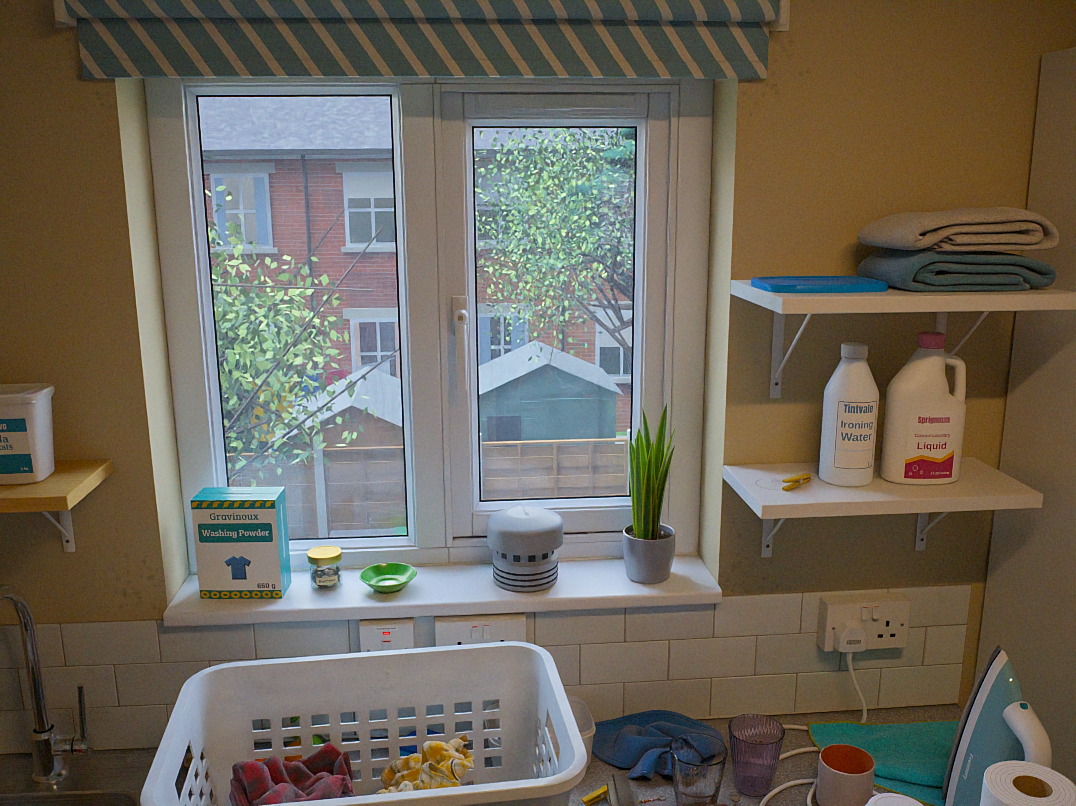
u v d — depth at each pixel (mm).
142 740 1557
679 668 1615
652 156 1566
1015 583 1538
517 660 1420
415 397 1607
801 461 1557
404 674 1399
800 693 1648
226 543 1519
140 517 1478
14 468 1316
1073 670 1392
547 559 1570
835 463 1425
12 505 1275
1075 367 1374
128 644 1517
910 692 1668
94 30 1301
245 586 1537
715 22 1373
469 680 1416
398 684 1399
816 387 1530
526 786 1085
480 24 1345
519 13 1316
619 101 1533
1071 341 1381
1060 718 1425
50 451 1363
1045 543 1456
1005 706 1283
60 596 1496
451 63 1349
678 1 1324
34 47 1311
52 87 1326
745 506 1566
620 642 1596
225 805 1350
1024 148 1471
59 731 1540
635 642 1598
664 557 1578
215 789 1329
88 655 1515
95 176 1358
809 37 1404
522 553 1533
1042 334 1451
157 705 1546
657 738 1509
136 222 1412
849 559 1605
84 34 1301
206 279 1550
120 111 1351
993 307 1273
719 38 1379
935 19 1414
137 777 1481
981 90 1444
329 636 1545
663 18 1340
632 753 1499
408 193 1529
